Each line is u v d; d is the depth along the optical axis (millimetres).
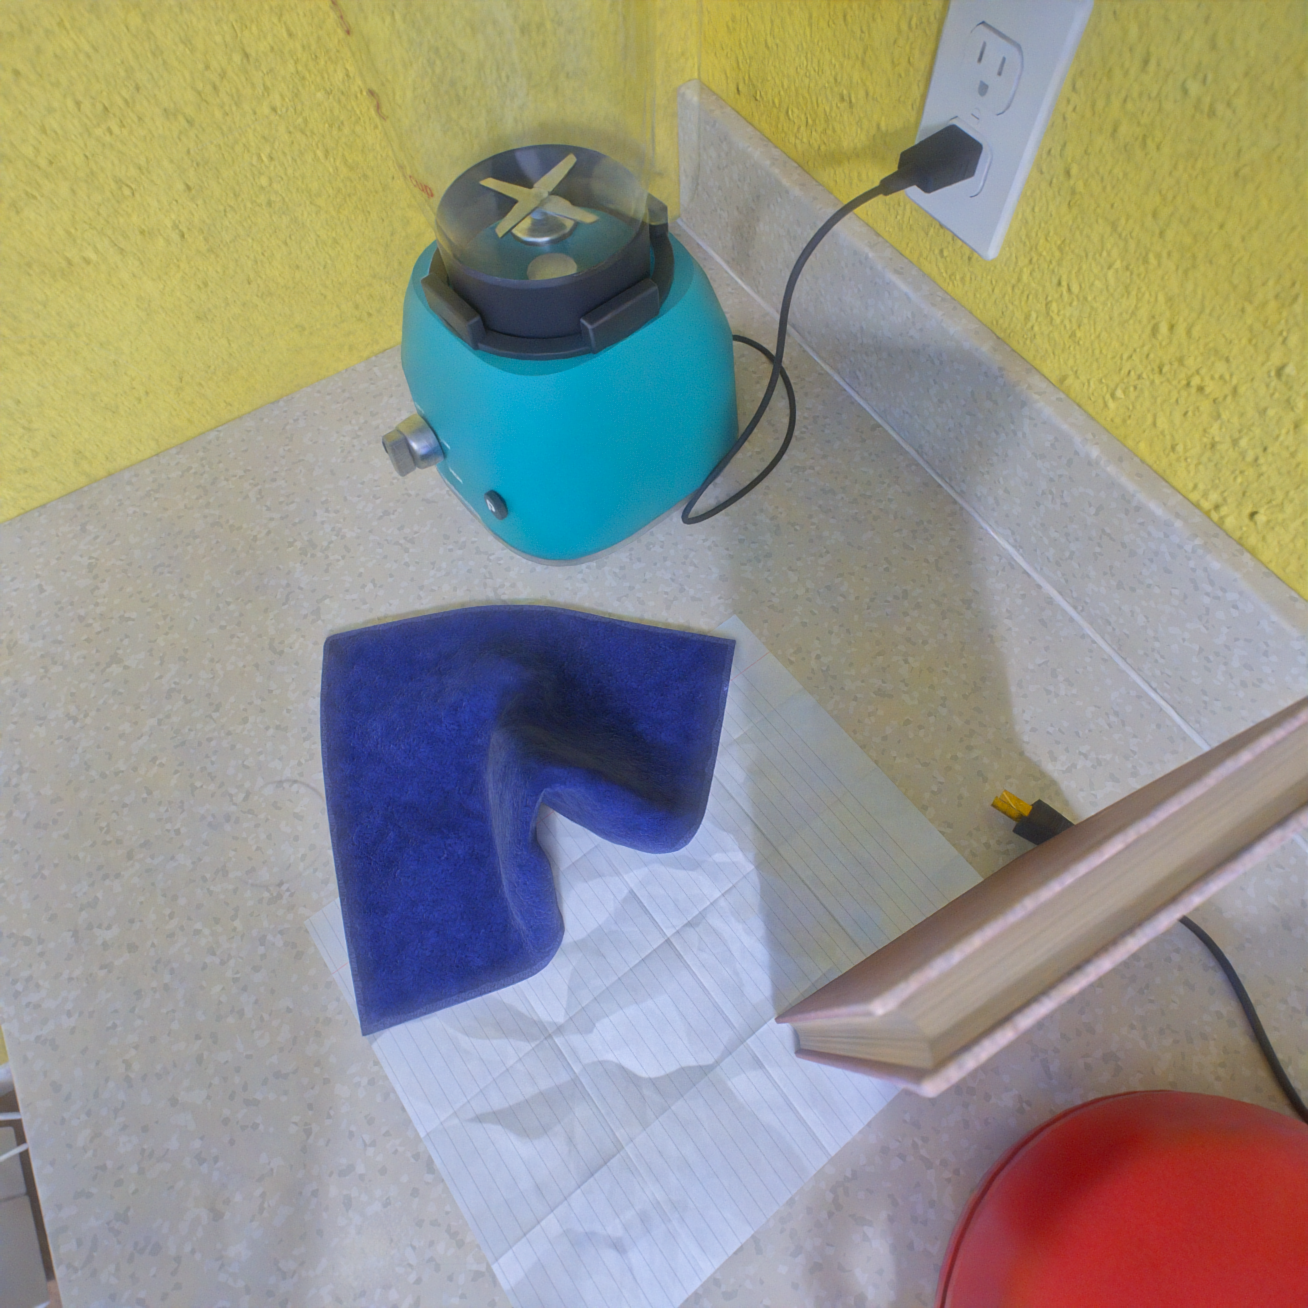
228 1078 372
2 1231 1037
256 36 402
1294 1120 307
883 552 490
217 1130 363
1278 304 306
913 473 516
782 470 520
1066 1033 371
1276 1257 263
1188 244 323
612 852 414
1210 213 311
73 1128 365
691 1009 379
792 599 478
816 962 387
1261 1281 259
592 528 449
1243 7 271
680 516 506
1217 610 379
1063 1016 374
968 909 249
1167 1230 269
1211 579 373
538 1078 368
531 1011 381
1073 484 417
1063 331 396
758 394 549
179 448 543
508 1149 356
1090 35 316
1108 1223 272
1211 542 370
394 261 532
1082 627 463
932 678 452
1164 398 367
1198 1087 360
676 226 629
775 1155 352
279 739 447
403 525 510
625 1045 373
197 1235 346
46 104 379
